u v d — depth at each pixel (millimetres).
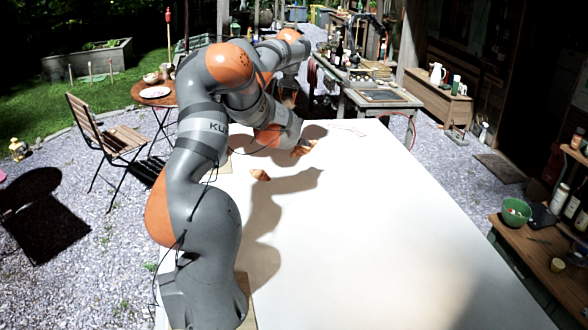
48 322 1598
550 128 4680
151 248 2249
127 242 2251
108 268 2044
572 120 2611
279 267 1230
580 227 1253
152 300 1881
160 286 913
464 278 1190
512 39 3240
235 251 871
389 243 1359
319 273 1214
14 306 1635
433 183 1751
